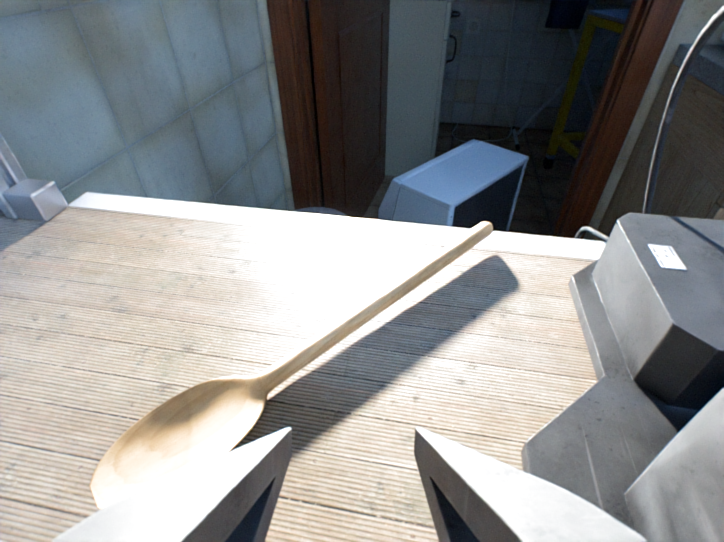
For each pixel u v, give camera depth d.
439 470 0.108
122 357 0.241
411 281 0.271
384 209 1.395
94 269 0.305
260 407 0.205
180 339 0.252
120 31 0.633
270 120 1.207
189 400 0.210
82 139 0.590
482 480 0.089
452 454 0.106
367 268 0.305
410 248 0.324
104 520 0.069
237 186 1.059
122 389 0.224
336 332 0.238
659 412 0.202
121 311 0.271
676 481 0.141
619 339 0.235
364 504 0.178
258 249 0.324
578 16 2.090
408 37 1.873
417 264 0.308
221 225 0.351
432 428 0.206
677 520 0.139
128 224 0.353
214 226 0.350
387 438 0.202
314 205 1.421
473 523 0.085
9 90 0.485
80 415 0.212
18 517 0.175
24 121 0.506
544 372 0.232
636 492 0.164
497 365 0.236
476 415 0.211
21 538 0.169
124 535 0.064
